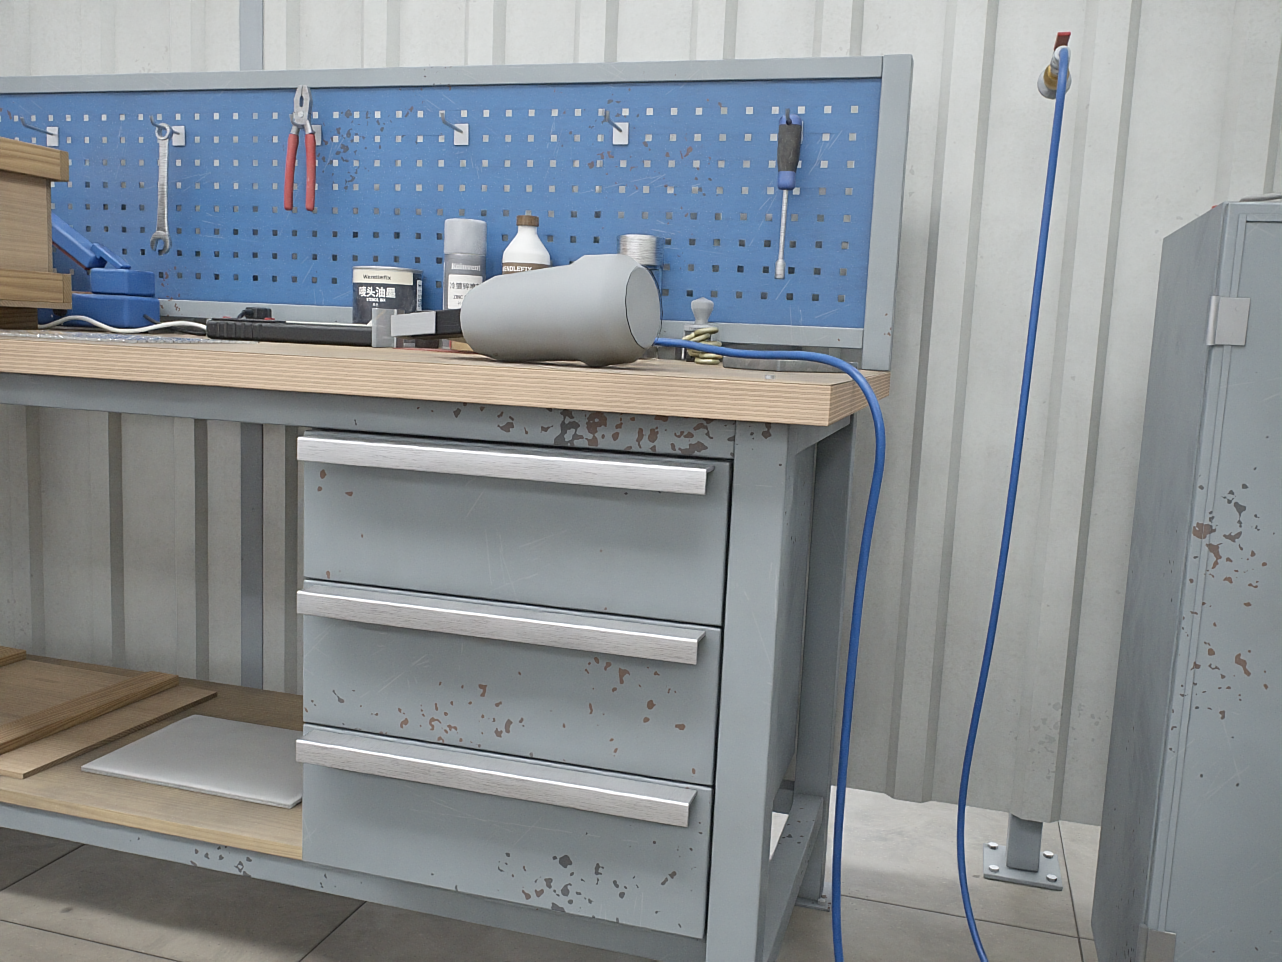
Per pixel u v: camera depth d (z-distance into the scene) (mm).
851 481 1633
